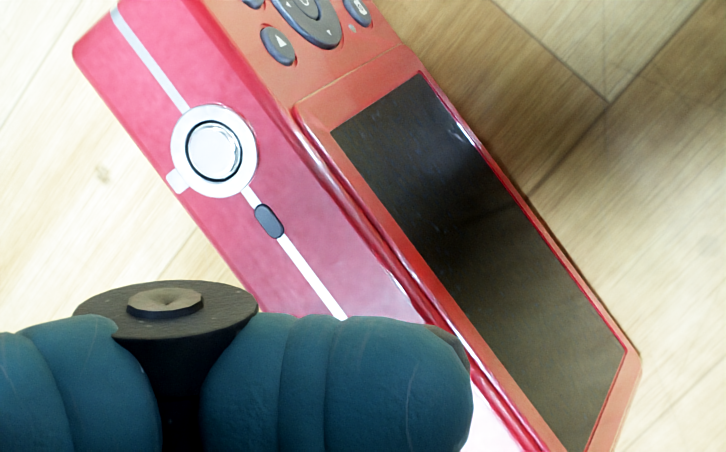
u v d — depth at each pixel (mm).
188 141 181
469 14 219
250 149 177
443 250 188
